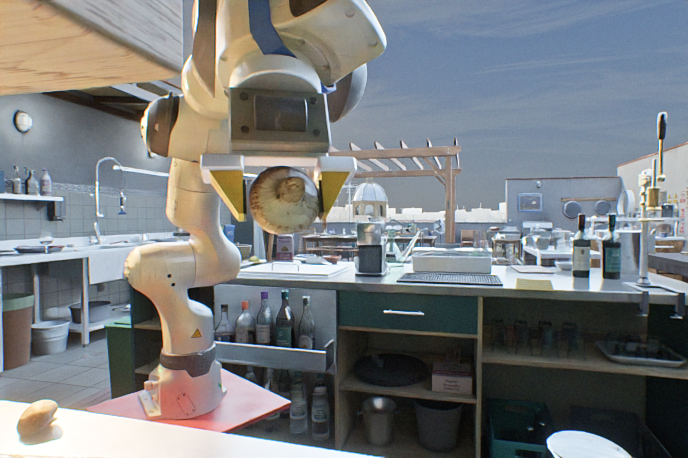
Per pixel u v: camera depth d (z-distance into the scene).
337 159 0.285
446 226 7.876
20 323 3.160
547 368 2.059
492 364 2.128
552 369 2.053
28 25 0.086
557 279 1.762
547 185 10.903
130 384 2.306
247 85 0.279
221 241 0.909
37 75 0.116
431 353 2.205
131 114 4.882
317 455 0.485
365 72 0.440
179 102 0.693
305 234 11.888
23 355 3.202
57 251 3.535
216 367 0.950
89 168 4.387
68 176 4.154
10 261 3.001
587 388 2.014
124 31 0.097
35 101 3.834
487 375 2.136
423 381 1.823
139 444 0.508
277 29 0.268
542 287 1.542
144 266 0.817
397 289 1.667
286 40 0.277
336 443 1.790
